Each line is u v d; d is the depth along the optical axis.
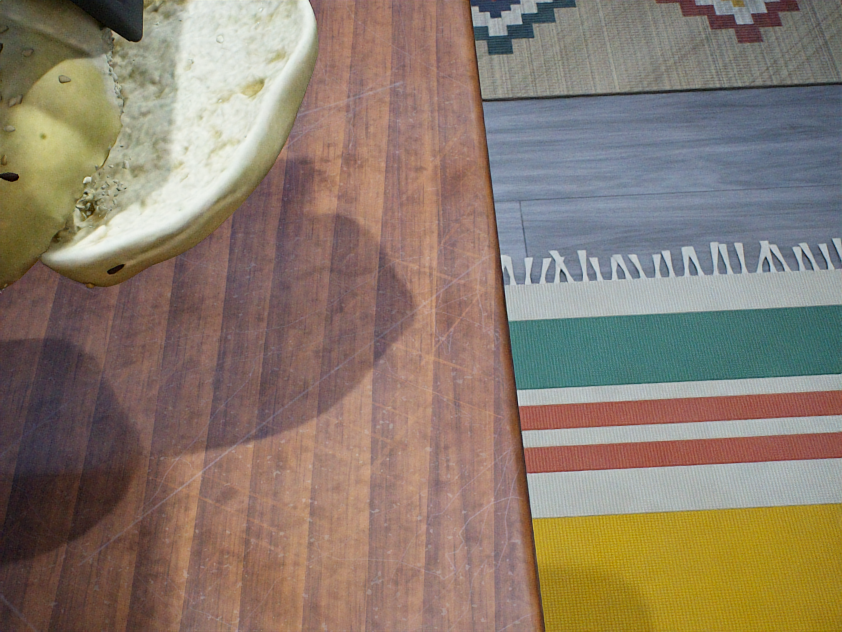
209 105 0.427
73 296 0.530
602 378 1.560
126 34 0.416
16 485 0.474
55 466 0.479
